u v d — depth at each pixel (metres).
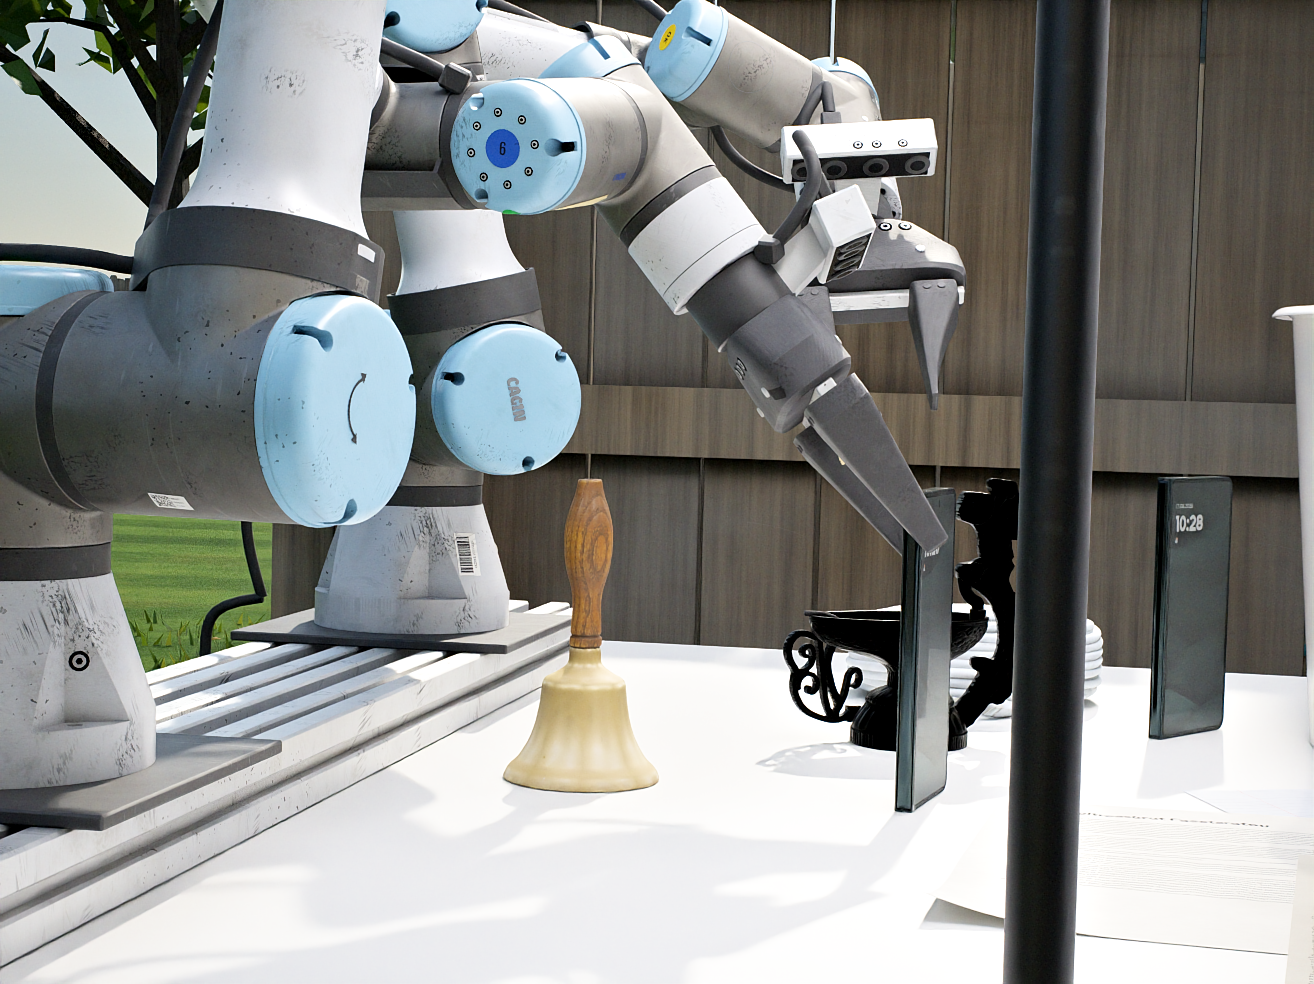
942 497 1.144
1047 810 0.561
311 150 0.869
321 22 0.875
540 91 1.042
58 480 0.879
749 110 1.394
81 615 0.906
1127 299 2.820
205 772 0.924
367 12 0.890
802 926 0.879
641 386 2.912
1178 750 1.329
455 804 1.106
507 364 1.312
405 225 1.327
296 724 1.088
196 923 0.860
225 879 0.934
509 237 2.983
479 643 1.378
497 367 1.309
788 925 0.880
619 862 0.985
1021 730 0.563
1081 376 0.556
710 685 1.552
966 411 2.825
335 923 0.865
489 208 1.059
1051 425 0.556
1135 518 2.831
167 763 0.941
